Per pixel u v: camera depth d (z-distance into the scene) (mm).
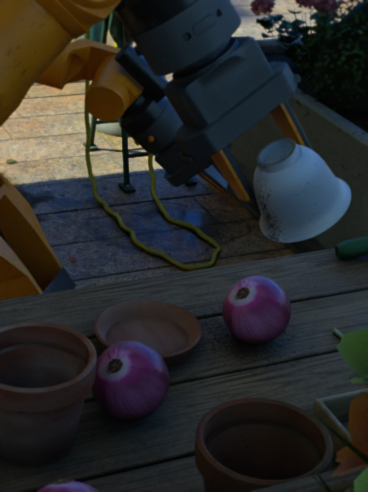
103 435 920
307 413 811
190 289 1174
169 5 791
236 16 829
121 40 3211
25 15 774
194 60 811
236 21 825
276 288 1053
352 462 500
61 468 875
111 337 1057
